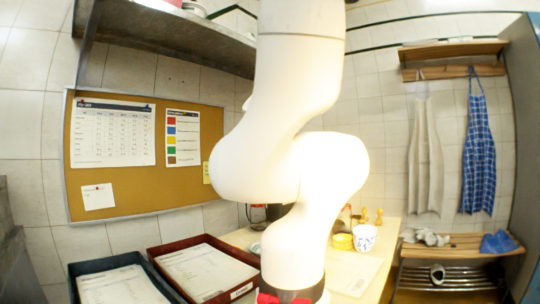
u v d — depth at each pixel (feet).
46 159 1.079
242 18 3.293
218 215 2.762
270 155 0.803
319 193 0.898
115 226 1.612
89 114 1.445
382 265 1.552
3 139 0.667
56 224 1.069
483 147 2.826
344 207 2.378
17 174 0.786
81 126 1.375
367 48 4.851
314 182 0.889
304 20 0.590
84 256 1.237
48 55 1.021
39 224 0.907
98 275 1.102
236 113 3.151
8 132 0.718
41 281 0.717
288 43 0.636
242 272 1.596
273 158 0.817
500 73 2.500
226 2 2.977
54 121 1.160
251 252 2.109
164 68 2.191
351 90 5.195
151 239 1.929
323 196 0.896
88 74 1.439
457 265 3.051
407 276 3.853
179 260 1.704
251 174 0.845
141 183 1.889
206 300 1.149
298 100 0.716
